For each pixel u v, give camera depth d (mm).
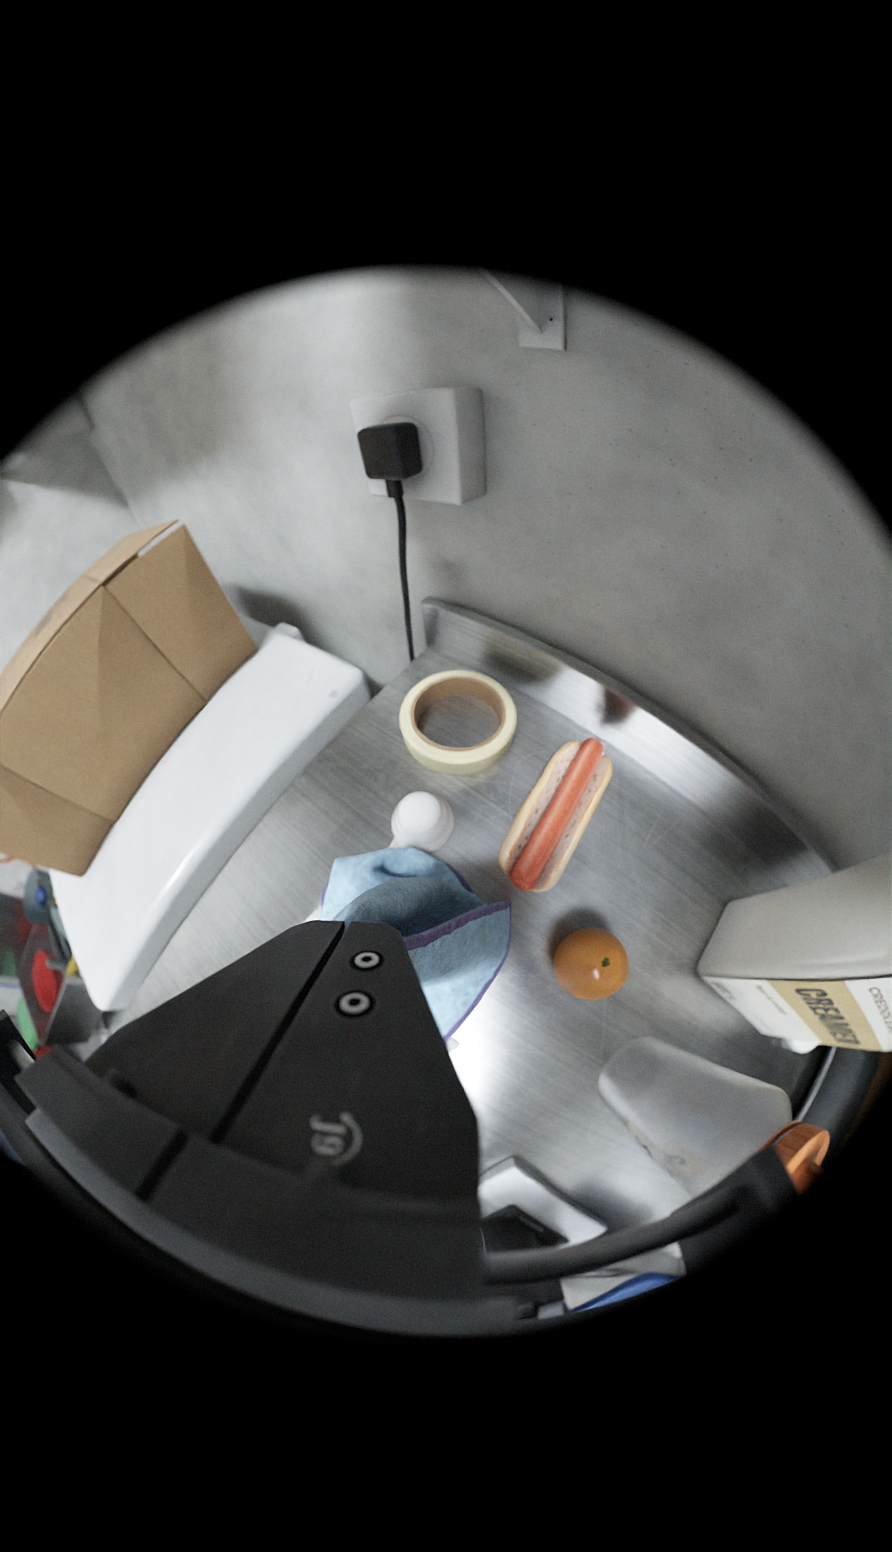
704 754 196
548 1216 114
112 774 273
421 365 85
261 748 311
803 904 112
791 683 118
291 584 428
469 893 227
